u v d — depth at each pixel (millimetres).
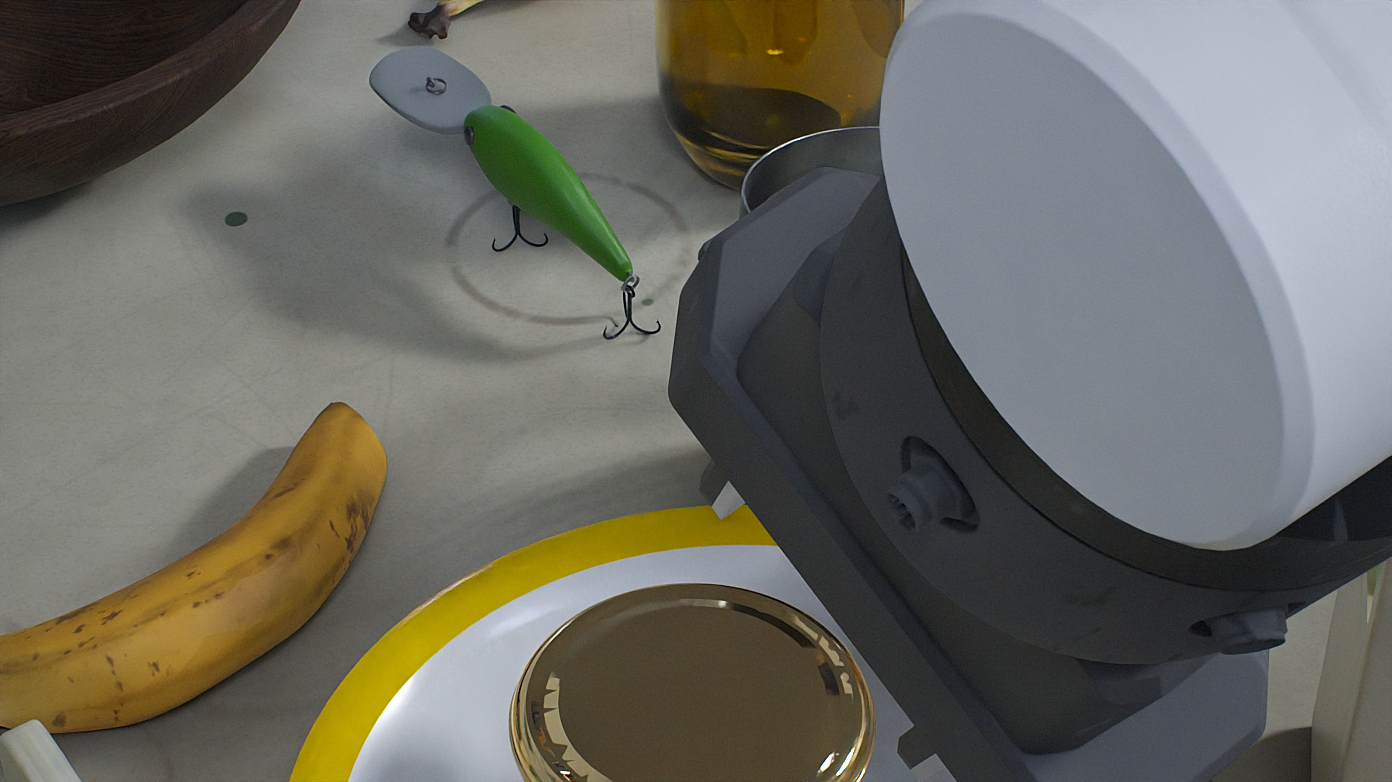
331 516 788
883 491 409
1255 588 379
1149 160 275
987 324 318
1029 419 321
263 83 990
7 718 751
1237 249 270
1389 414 286
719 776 653
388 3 1027
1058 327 305
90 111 856
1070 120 283
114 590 806
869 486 412
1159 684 437
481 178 950
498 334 890
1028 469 371
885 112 313
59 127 853
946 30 294
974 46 291
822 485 473
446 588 737
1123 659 415
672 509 759
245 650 763
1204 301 279
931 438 387
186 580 760
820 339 423
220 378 874
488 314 897
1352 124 275
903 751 548
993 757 472
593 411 863
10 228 929
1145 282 286
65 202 939
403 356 882
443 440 853
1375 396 282
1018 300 309
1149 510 308
